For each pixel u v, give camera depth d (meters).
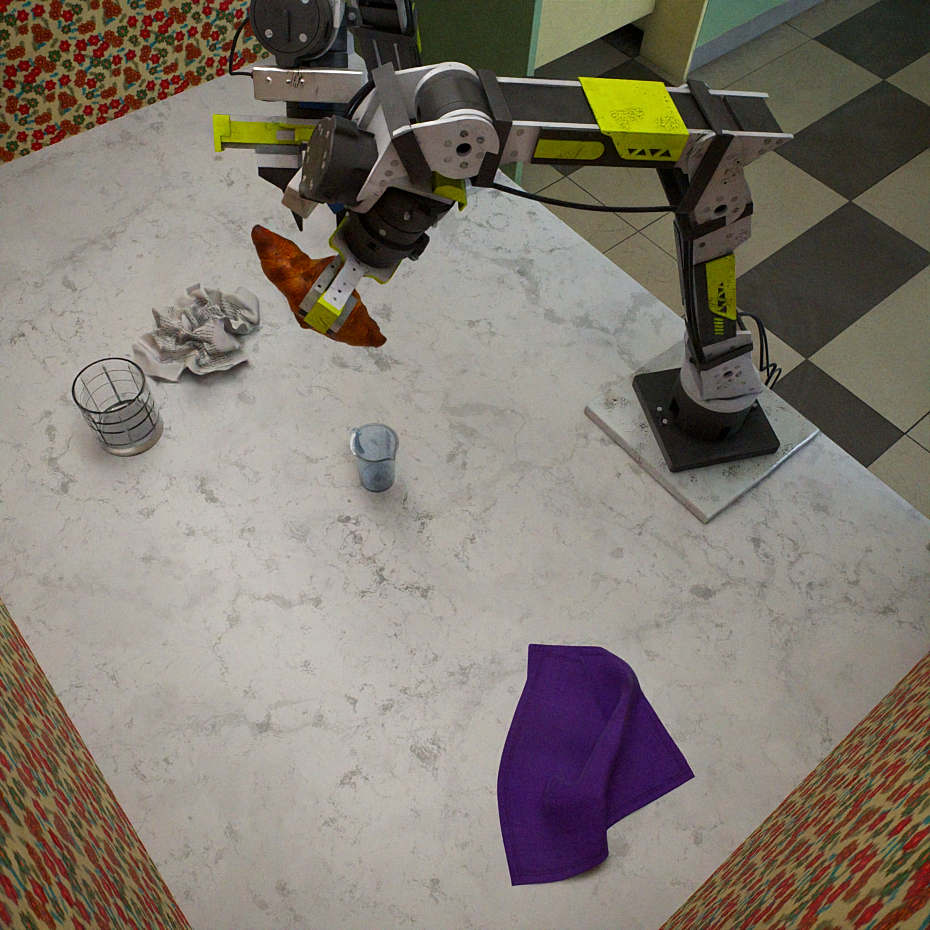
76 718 0.893
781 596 0.998
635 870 0.836
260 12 0.696
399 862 0.832
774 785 0.884
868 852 0.430
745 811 0.869
